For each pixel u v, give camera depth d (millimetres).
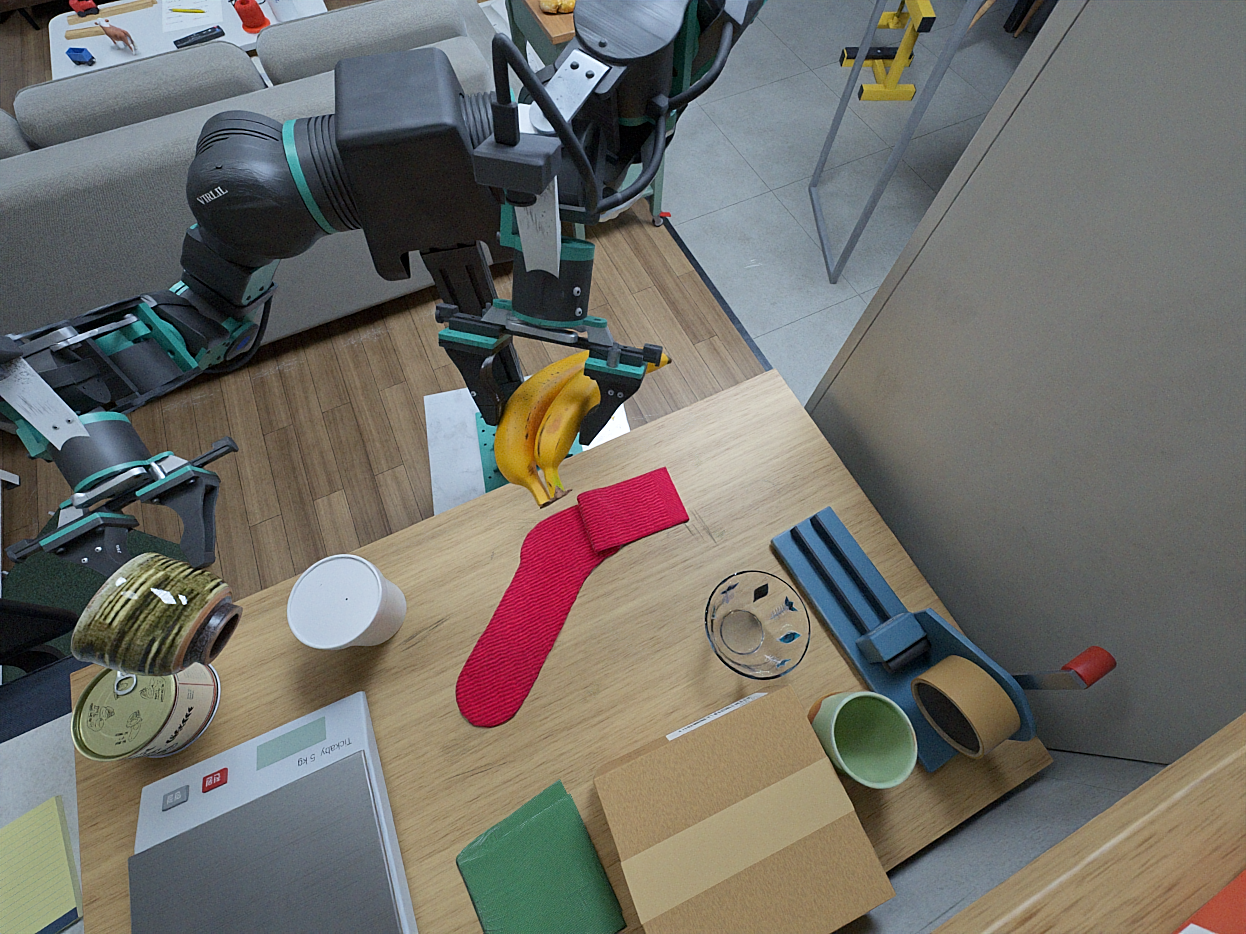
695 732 526
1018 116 406
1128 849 191
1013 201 435
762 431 763
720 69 335
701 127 2319
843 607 645
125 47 1880
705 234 2063
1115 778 540
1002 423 531
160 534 1575
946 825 570
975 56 2527
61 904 631
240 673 632
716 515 711
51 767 696
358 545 1561
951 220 492
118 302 496
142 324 508
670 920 466
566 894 541
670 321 1893
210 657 448
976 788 584
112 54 1863
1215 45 301
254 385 1785
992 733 504
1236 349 345
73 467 423
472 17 1654
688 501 719
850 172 2204
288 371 1807
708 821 496
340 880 518
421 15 1299
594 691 624
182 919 506
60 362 437
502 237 361
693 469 739
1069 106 374
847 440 789
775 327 1882
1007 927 182
